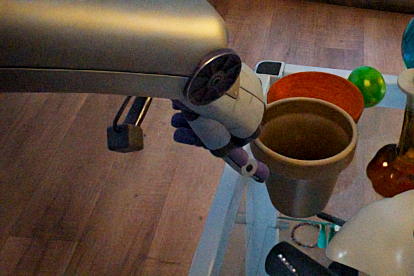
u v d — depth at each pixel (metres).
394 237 0.704
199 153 2.252
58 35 0.361
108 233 1.951
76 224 1.974
